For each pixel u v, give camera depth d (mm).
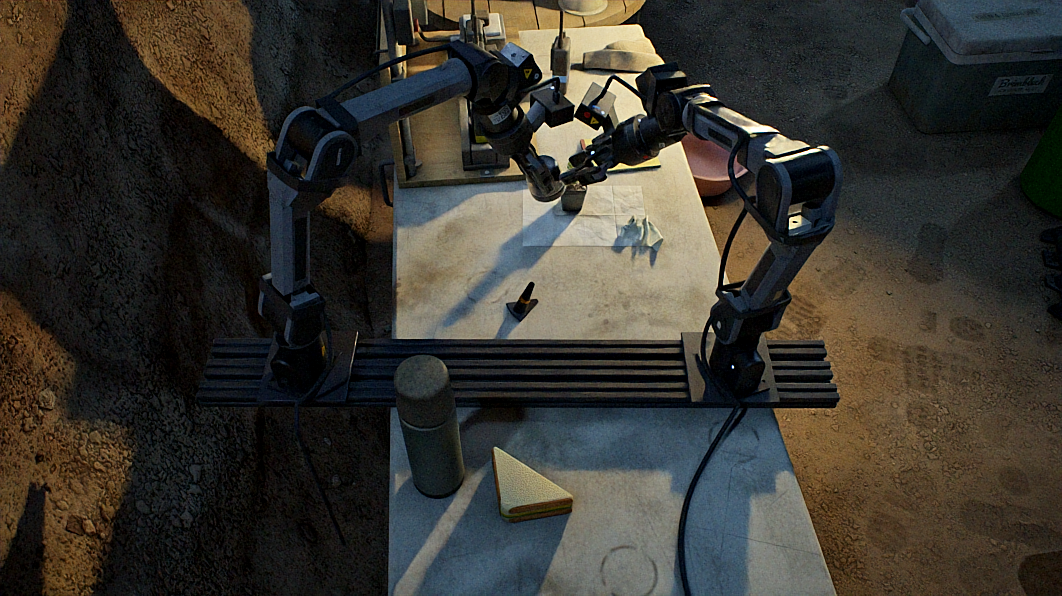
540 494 1141
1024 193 2708
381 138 2885
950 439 2105
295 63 2650
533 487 1148
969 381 2224
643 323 1400
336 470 1917
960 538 1930
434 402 1001
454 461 1129
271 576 1639
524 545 1140
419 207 1585
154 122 1926
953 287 2444
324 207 2442
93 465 1359
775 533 1153
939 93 2790
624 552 1134
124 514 1381
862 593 1843
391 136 1519
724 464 1224
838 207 2668
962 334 2329
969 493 2006
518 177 1628
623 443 1247
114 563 1334
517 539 1146
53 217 1416
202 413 1630
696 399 1256
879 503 1988
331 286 2270
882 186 2736
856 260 2514
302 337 1181
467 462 1224
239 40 2363
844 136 2909
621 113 1782
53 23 1528
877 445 2092
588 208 1584
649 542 1144
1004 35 2647
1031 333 2332
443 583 1105
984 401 2182
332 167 1037
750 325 1175
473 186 1625
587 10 2117
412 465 1132
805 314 2373
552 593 1096
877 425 2131
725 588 1102
